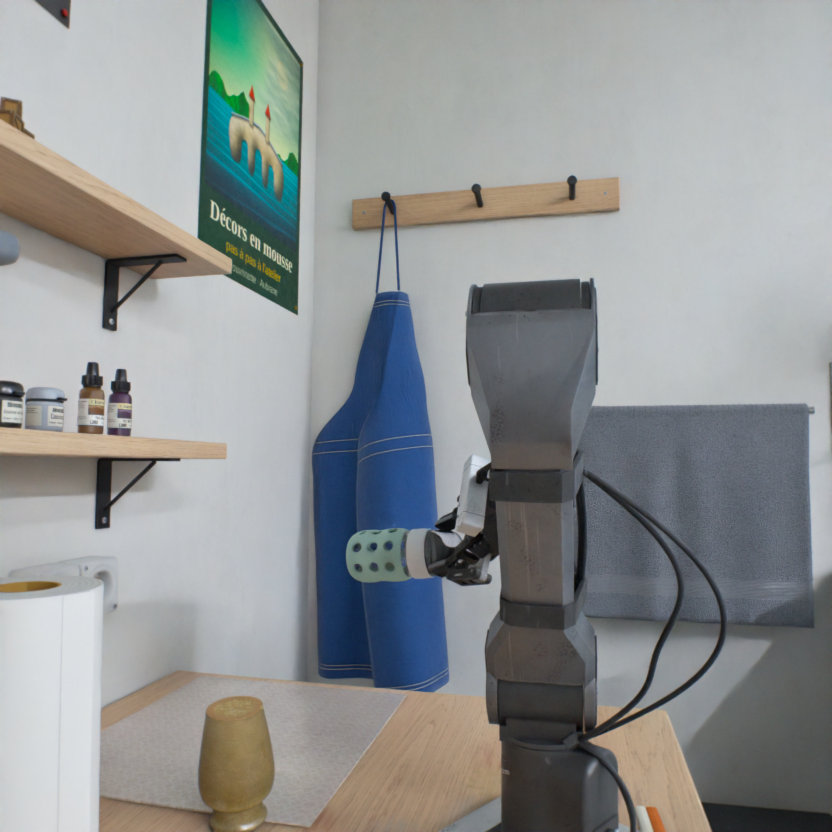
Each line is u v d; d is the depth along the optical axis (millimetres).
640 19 1474
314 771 677
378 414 1444
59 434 628
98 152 874
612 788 500
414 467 1428
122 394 744
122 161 921
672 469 1336
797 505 1279
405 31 1599
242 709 579
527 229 1500
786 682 1321
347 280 1588
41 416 634
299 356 1523
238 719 559
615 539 1352
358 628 1482
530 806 499
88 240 810
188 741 747
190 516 1081
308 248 1581
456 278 1529
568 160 1490
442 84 1568
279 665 1400
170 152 1034
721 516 1307
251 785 556
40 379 775
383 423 1434
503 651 499
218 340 1174
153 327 990
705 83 1434
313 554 1562
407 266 1557
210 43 1148
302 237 1546
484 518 787
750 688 1335
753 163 1401
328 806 612
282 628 1417
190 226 1089
